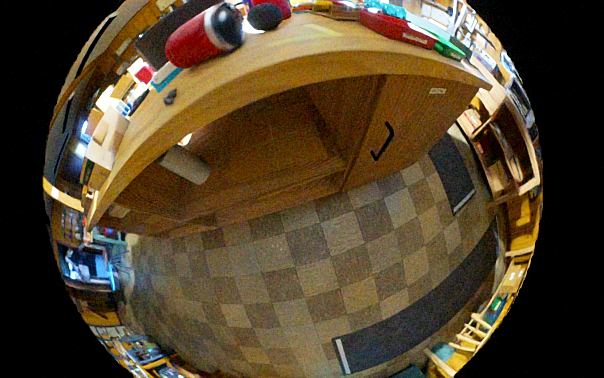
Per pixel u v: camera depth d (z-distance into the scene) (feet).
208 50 0.405
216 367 1.651
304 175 1.807
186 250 3.256
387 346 1.526
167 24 0.366
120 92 0.921
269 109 2.282
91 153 0.272
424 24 0.388
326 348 1.903
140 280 3.081
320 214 3.063
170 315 2.509
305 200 2.817
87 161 0.250
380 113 0.841
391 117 0.902
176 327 2.318
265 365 1.789
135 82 1.021
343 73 0.433
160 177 1.701
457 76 0.349
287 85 0.447
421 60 0.333
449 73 0.353
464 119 2.390
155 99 0.549
